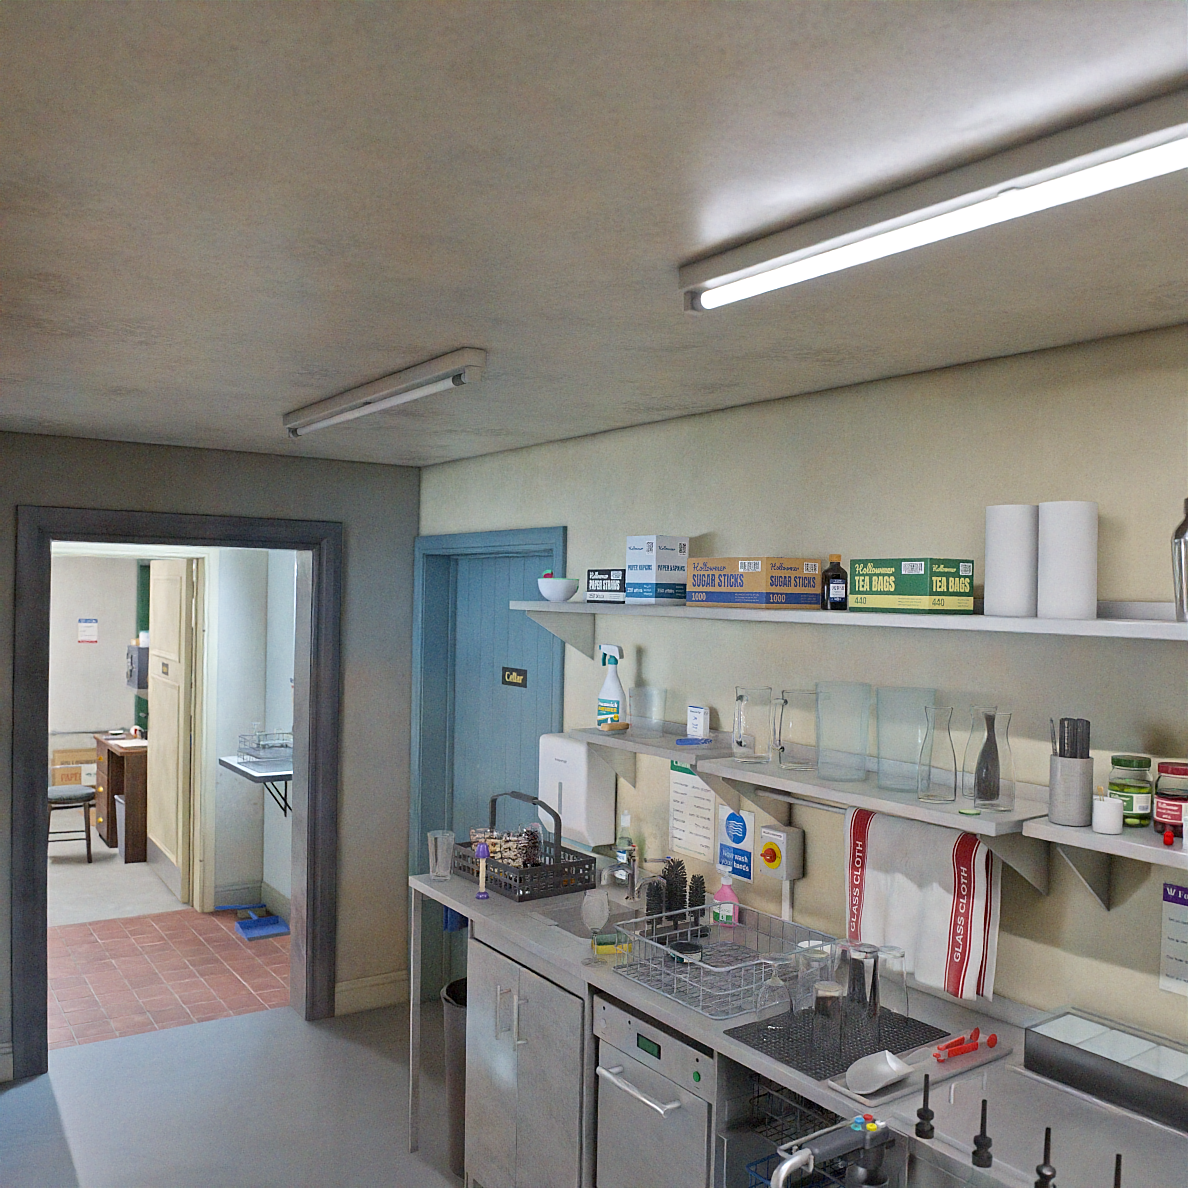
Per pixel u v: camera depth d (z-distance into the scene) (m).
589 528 3.756
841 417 2.814
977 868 2.270
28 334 2.372
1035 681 2.339
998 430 2.425
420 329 2.289
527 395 3.041
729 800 3.082
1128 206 1.472
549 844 3.616
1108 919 2.187
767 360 2.523
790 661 2.952
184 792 6.226
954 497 2.521
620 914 3.152
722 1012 2.408
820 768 2.736
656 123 1.257
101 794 7.640
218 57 1.108
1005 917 2.386
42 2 0.997
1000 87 1.139
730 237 1.658
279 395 3.106
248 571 6.222
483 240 1.696
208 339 2.408
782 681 2.975
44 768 3.987
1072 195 1.252
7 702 3.924
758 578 2.710
